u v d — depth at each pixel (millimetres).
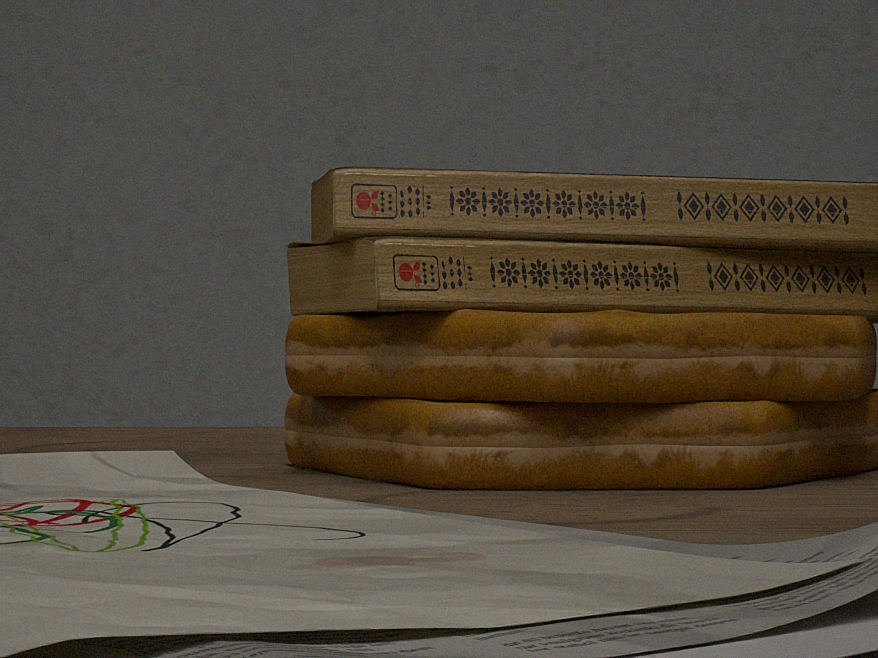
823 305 580
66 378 847
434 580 341
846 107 803
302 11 833
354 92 830
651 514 475
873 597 330
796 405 550
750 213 574
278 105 834
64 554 368
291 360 587
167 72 841
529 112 820
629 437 534
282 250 834
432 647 280
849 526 447
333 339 574
